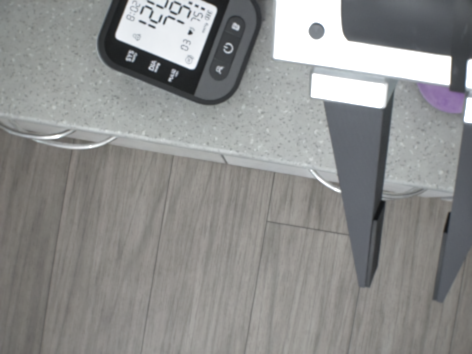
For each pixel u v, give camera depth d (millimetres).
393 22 304
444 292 381
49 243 1796
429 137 875
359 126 360
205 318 1783
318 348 1776
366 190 371
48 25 888
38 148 1803
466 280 1774
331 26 331
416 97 877
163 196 1794
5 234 1798
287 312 1780
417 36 305
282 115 879
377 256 400
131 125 882
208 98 851
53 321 1790
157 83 835
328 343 1776
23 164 1803
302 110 879
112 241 1793
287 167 1438
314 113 879
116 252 1792
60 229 1796
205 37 845
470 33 297
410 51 325
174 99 882
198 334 1782
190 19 840
